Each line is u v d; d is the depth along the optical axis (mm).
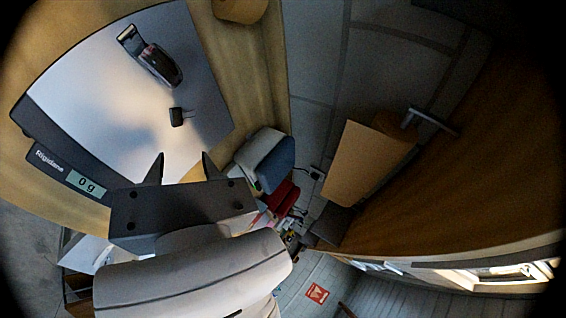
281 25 233
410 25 105
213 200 101
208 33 185
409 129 192
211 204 97
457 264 278
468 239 56
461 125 112
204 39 187
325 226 608
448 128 124
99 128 97
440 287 568
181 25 118
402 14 100
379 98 249
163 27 101
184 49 145
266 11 213
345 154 293
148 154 178
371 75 225
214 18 172
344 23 174
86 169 95
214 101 244
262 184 428
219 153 382
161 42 113
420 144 242
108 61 72
